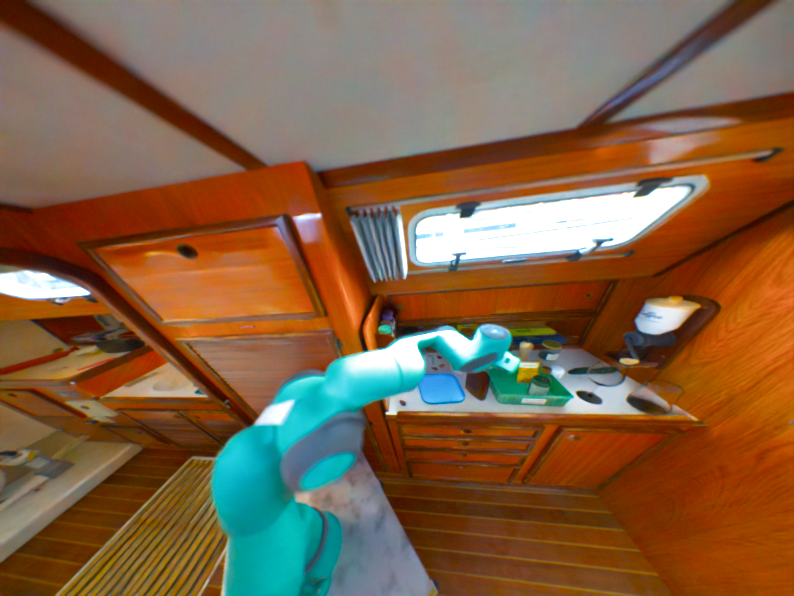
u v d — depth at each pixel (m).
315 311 0.469
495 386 0.702
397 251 0.500
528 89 0.223
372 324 0.581
